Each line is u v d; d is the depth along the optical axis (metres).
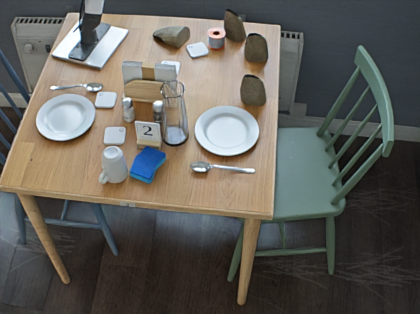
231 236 2.326
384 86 1.686
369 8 2.081
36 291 2.141
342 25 2.166
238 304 2.140
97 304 2.122
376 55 2.268
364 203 2.433
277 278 2.211
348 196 2.454
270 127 1.716
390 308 2.125
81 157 1.634
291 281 2.204
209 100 1.779
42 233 1.831
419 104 2.464
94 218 2.362
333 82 2.422
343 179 2.510
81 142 1.668
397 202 2.437
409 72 2.318
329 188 1.929
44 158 1.629
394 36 2.174
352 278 2.210
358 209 2.413
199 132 1.678
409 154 2.604
